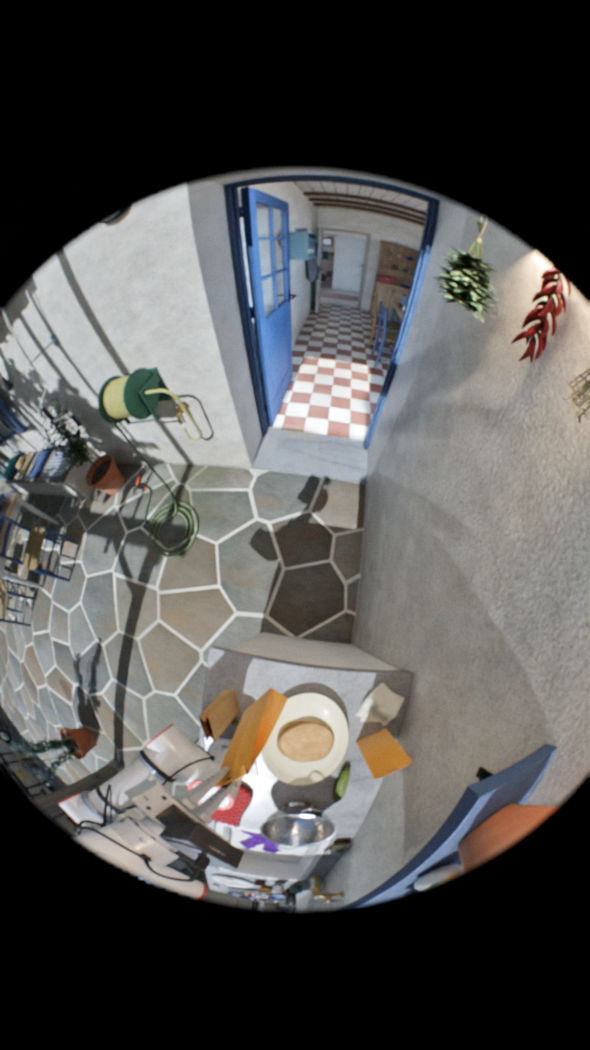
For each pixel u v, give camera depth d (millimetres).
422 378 742
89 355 676
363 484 1780
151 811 84
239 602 1509
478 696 295
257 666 601
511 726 177
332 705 542
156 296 476
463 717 307
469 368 412
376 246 1581
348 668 625
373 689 574
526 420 255
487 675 296
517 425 285
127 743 1082
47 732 868
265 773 478
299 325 2511
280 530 1663
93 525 1691
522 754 115
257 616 1485
